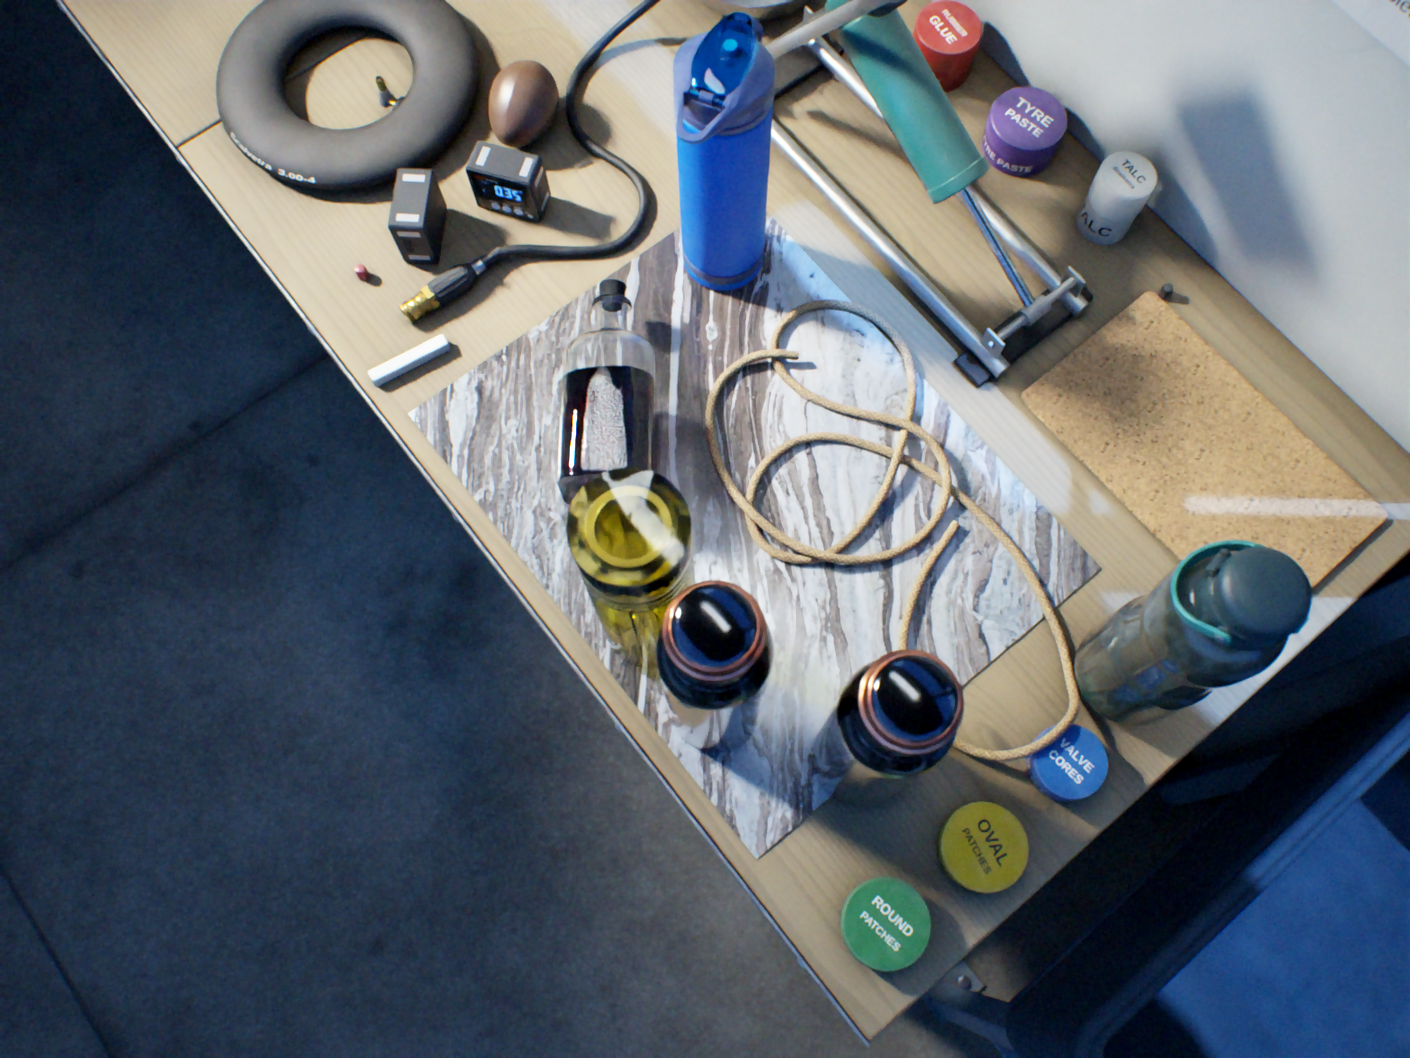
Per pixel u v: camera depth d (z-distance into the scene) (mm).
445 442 957
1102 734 890
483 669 1806
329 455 1914
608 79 1075
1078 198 1042
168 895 1694
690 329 993
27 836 1717
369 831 1726
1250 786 1238
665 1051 1637
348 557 1860
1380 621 1062
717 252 945
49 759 1753
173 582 1843
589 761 1763
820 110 1068
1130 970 988
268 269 1007
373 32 1089
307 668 1802
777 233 1025
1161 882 1164
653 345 988
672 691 698
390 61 1078
